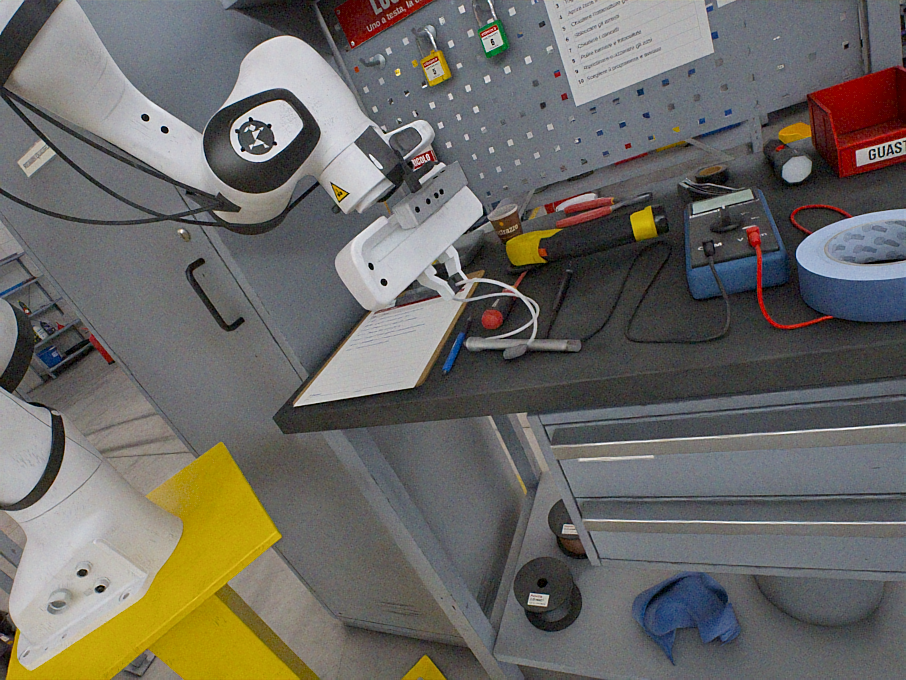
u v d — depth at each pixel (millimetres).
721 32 715
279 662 746
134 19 666
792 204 609
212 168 463
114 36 639
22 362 590
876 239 438
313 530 1160
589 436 562
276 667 744
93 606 588
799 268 436
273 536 583
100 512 586
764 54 711
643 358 484
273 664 741
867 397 444
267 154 463
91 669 516
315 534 1168
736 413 498
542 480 1346
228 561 574
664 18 729
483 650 1007
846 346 387
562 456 578
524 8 787
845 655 759
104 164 732
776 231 504
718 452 533
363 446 783
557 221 880
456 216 589
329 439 774
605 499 636
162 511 671
